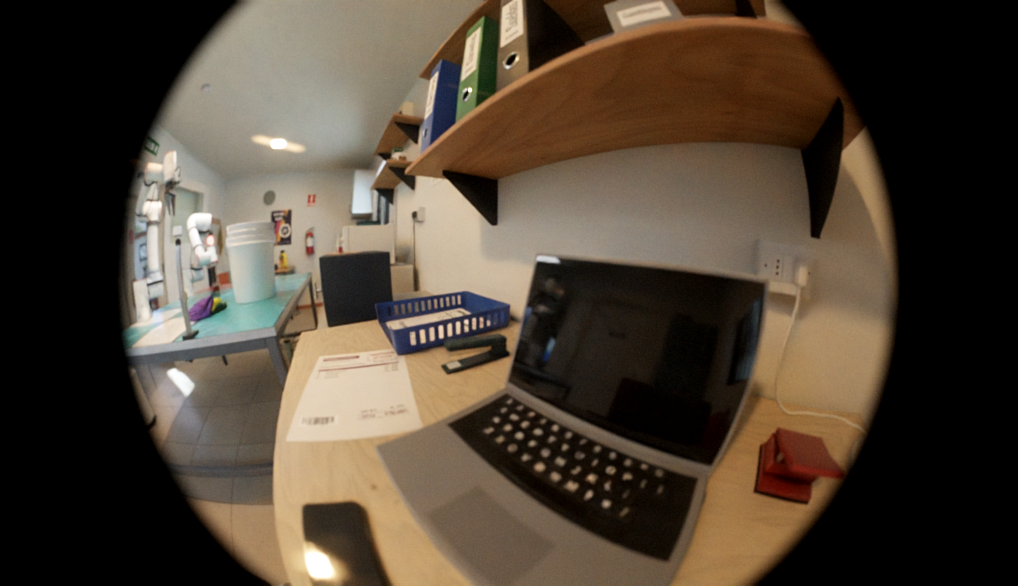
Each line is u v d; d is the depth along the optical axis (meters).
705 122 0.205
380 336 0.544
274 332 0.408
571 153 0.462
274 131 1.161
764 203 0.201
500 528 0.115
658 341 0.209
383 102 1.481
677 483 0.125
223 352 0.264
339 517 0.087
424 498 0.138
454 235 0.974
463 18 0.690
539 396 0.297
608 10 0.123
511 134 0.382
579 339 0.278
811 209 0.116
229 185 1.448
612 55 0.143
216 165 0.898
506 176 0.686
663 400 0.188
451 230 0.991
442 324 0.517
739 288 0.154
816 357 0.111
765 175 0.186
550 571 0.068
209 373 0.614
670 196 0.346
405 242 1.567
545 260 0.341
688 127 0.239
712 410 0.145
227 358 0.946
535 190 0.605
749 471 0.091
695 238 0.322
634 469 0.163
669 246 0.365
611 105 0.246
